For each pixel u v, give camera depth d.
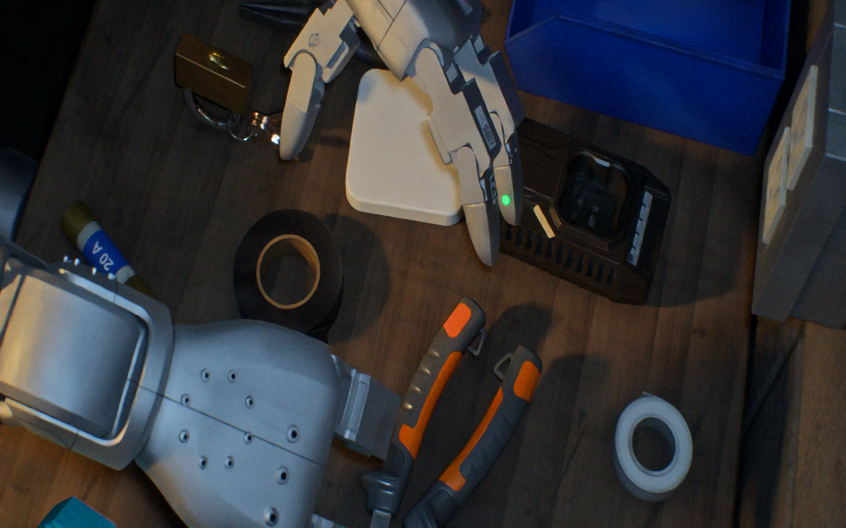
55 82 1.951
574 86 0.872
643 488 0.772
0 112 1.927
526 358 0.783
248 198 0.852
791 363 0.715
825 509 0.594
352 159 0.852
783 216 0.578
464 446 0.770
